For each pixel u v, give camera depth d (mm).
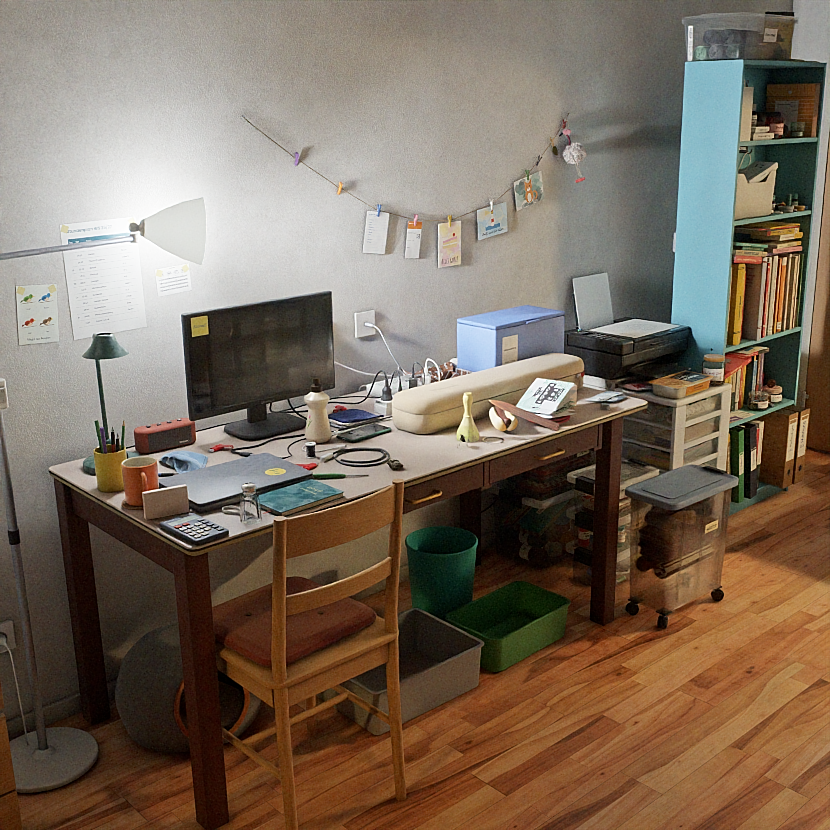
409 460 2715
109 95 2648
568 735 2803
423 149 3389
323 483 2559
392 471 2635
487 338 3280
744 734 2793
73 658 2908
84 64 2589
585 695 2991
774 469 4364
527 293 3871
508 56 3559
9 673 2787
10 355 2614
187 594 2268
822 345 4902
